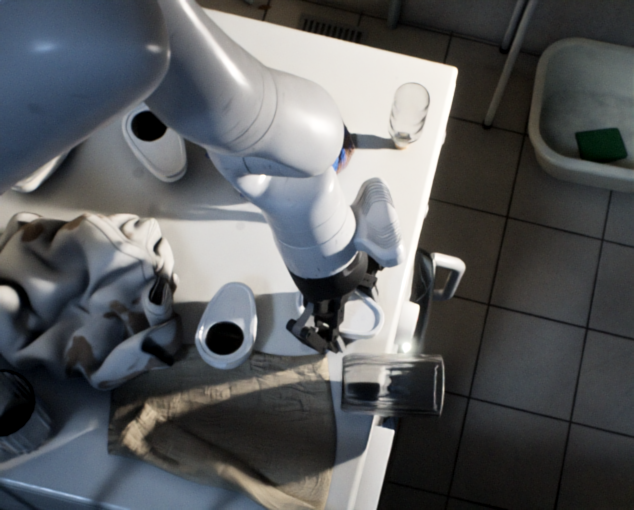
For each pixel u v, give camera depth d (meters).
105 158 1.121
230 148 0.672
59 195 1.105
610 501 1.906
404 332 1.139
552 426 1.943
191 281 1.084
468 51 2.185
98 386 1.010
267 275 1.091
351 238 0.890
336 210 0.846
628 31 2.065
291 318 1.078
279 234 0.858
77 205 1.102
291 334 1.072
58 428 1.027
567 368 1.980
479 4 2.093
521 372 1.972
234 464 1.012
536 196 2.089
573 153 2.120
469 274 2.028
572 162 1.971
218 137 0.643
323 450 1.035
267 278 1.090
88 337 0.997
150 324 1.003
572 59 2.088
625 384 1.977
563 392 1.965
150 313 0.991
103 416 1.034
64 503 1.056
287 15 2.185
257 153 0.701
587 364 1.985
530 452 1.925
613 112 2.156
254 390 1.051
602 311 2.021
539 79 2.023
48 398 1.036
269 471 1.026
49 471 1.014
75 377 1.014
